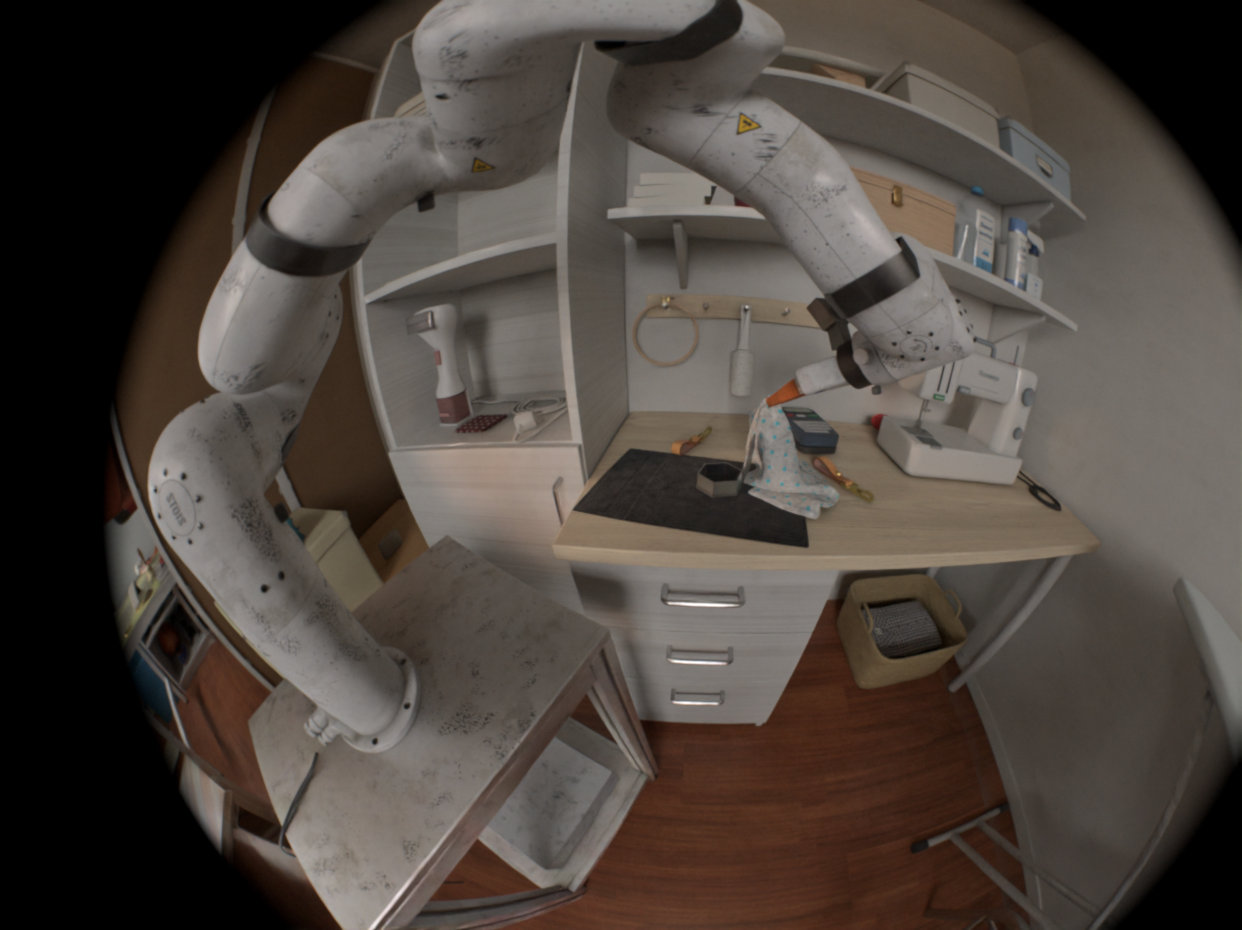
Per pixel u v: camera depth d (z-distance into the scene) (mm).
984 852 365
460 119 59
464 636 287
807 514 497
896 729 817
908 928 244
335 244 68
